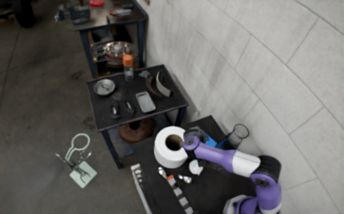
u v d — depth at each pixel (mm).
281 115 656
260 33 630
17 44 2667
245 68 767
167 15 1310
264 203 411
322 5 384
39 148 1688
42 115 1918
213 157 429
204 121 917
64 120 1918
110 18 1624
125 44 1401
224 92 966
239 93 855
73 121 1926
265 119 743
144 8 1729
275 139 716
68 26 3084
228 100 953
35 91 2107
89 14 1536
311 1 409
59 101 2060
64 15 1444
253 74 734
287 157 674
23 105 1961
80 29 1473
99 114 1091
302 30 473
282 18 522
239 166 383
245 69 769
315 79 486
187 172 752
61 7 1371
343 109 422
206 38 963
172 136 748
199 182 732
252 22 646
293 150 638
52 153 1681
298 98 565
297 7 457
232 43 792
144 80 1303
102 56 1309
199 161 585
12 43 2679
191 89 1322
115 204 1497
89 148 1770
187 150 461
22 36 2819
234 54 804
